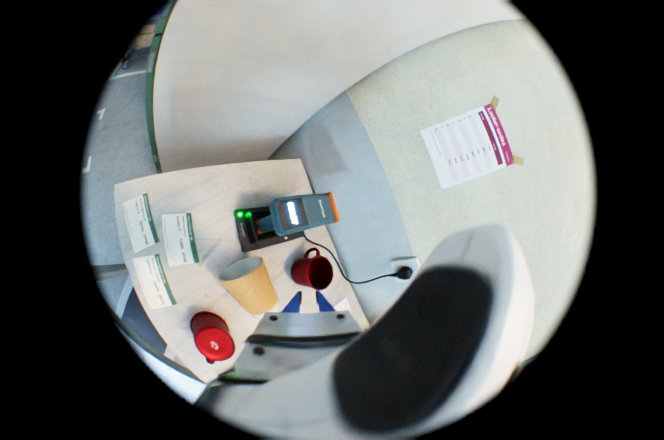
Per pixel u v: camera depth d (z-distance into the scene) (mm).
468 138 271
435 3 106
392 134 379
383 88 361
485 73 194
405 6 131
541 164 153
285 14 125
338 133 468
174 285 160
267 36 157
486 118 231
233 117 320
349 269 540
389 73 340
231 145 432
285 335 65
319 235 506
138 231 129
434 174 338
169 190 212
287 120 452
